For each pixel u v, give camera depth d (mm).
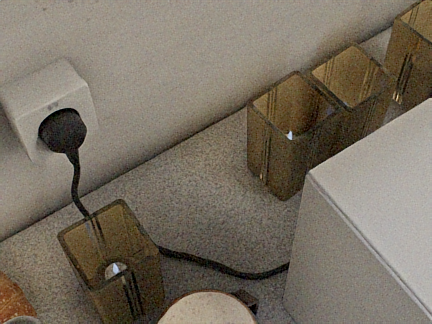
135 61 707
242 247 776
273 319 732
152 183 820
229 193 812
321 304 633
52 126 623
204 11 713
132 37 678
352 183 514
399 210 502
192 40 736
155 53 716
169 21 693
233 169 829
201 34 737
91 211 801
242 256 770
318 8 830
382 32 939
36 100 615
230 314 627
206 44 755
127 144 806
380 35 936
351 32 917
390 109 872
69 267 765
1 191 734
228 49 785
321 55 915
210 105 848
